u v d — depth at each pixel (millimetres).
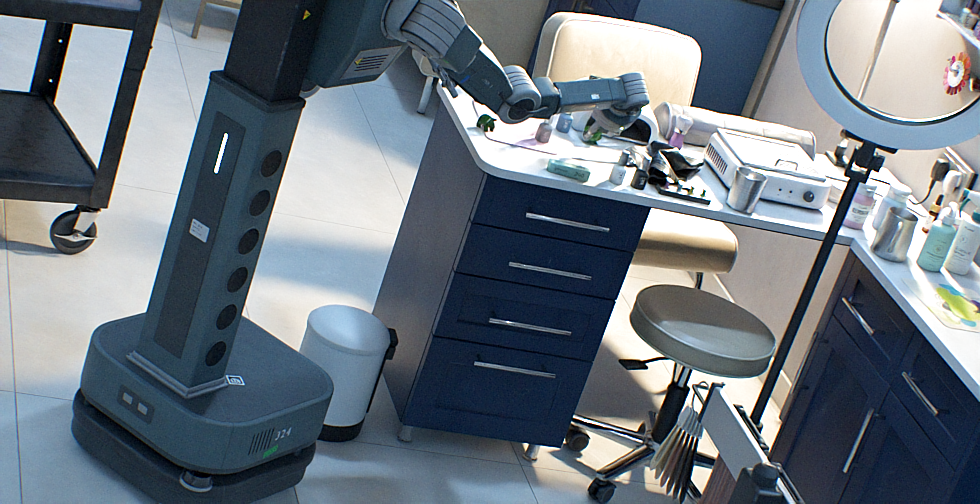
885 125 3288
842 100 3287
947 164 5008
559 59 5388
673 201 4598
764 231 5910
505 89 4157
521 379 4757
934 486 4284
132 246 5314
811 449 4801
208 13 7126
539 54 5435
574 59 5407
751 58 6072
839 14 5712
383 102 6857
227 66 3988
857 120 3298
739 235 6055
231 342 4215
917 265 4709
